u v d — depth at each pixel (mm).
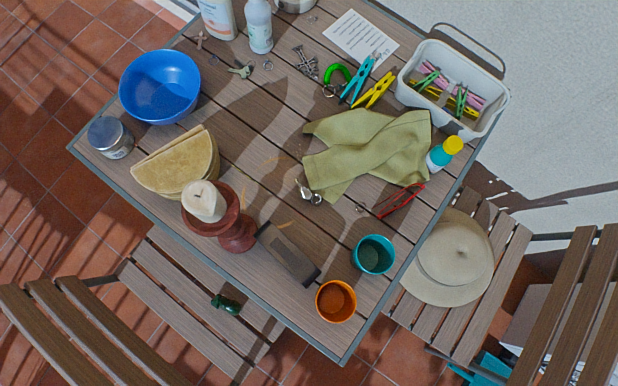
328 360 1270
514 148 951
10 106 1415
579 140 776
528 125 849
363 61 747
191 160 524
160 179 519
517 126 877
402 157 687
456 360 870
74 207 1332
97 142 602
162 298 853
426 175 666
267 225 573
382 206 671
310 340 602
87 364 513
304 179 672
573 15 559
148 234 886
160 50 646
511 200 1165
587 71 627
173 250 881
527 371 687
